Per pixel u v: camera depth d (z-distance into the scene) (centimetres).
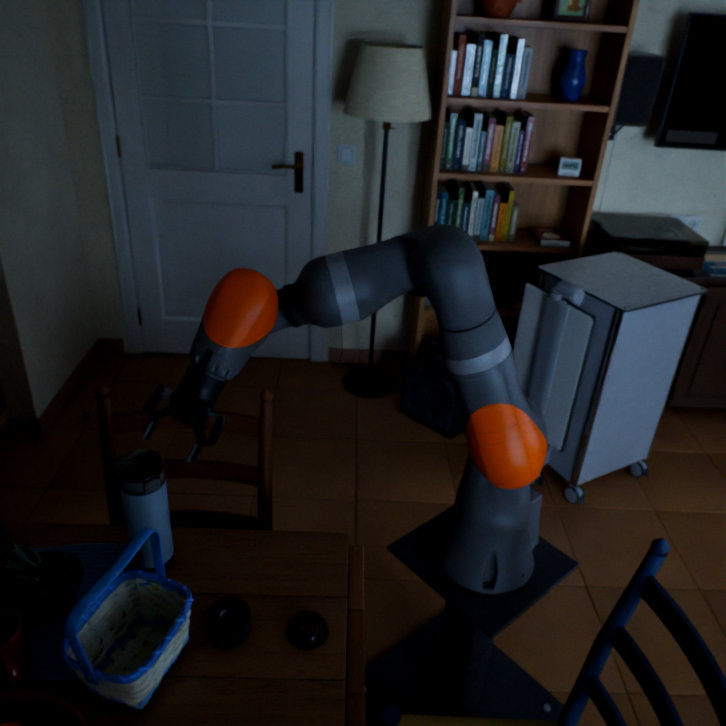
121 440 286.4
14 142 252.7
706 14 260.7
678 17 277.0
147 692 102.2
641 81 268.1
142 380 329.4
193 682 109.0
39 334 280.6
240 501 257.2
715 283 286.0
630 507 266.9
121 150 301.3
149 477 116.7
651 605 116.5
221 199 312.8
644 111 273.8
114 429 151.2
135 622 115.7
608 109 266.3
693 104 277.1
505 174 282.2
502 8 254.7
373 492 266.1
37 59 268.1
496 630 141.9
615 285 241.5
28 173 264.8
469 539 149.0
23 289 264.9
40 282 279.4
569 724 136.5
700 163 306.8
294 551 135.3
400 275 126.2
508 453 130.5
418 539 164.1
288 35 278.9
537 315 247.0
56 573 117.3
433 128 285.4
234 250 325.6
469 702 183.1
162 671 105.6
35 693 99.3
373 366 354.4
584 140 293.3
